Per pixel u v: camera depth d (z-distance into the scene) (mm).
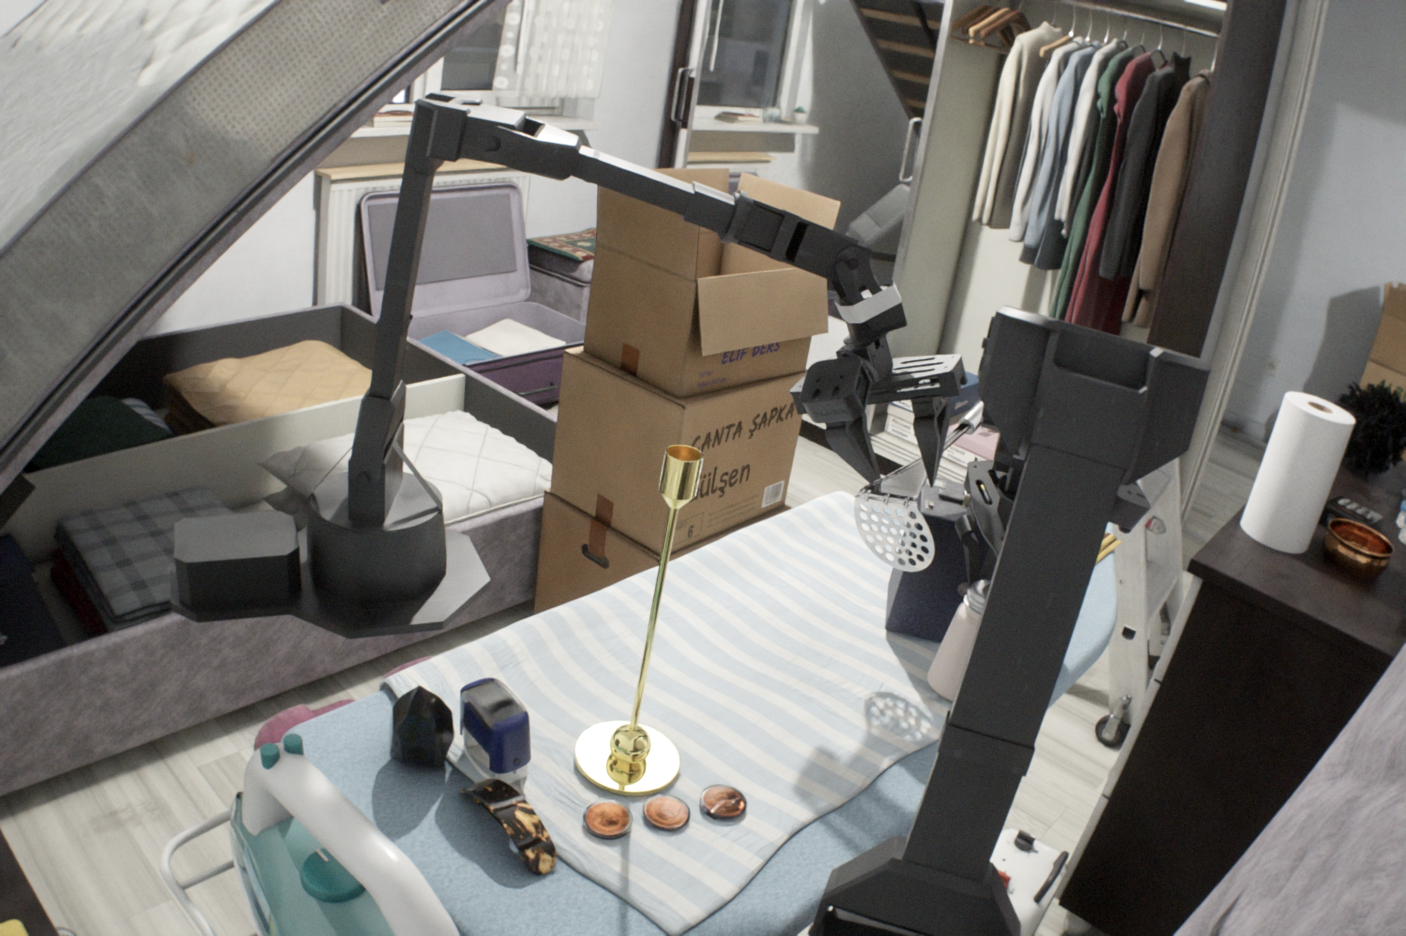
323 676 2102
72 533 2070
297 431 2691
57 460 2350
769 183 2259
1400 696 587
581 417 2207
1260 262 3115
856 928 502
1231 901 709
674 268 1960
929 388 880
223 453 2542
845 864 512
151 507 2253
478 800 736
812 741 857
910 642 1014
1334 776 714
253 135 1556
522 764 752
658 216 1946
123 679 1728
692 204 829
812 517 1214
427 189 824
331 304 3451
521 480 2598
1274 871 623
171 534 2123
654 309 2024
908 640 1017
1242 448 4490
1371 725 632
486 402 3013
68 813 1669
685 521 2161
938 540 966
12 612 1860
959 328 3892
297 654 2026
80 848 1605
